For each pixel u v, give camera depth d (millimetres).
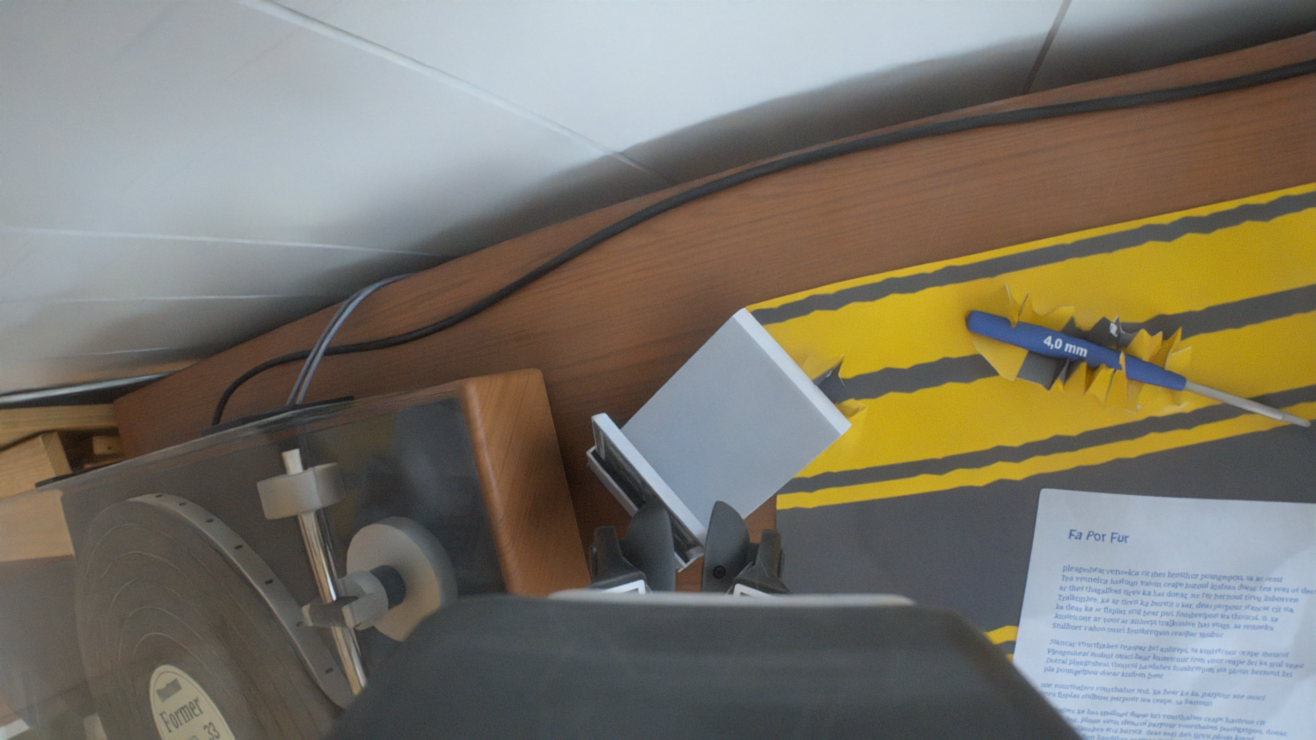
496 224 386
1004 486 257
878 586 280
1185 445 228
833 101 289
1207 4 213
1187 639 234
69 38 114
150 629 331
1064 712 256
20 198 171
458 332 340
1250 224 208
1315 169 197
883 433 272
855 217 265
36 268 228
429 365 349
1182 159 215
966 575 266
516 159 283
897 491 273
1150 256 225
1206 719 233
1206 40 252
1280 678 220
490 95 216
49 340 337
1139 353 228
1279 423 213
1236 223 210
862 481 277
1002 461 256
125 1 110
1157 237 223
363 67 171
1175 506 231
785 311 280
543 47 188
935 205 253
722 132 307
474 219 363
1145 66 283
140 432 472
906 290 261
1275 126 200
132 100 145
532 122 246
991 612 264
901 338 264
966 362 256
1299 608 215
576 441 324
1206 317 219
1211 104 208
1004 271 246
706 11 186
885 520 276
